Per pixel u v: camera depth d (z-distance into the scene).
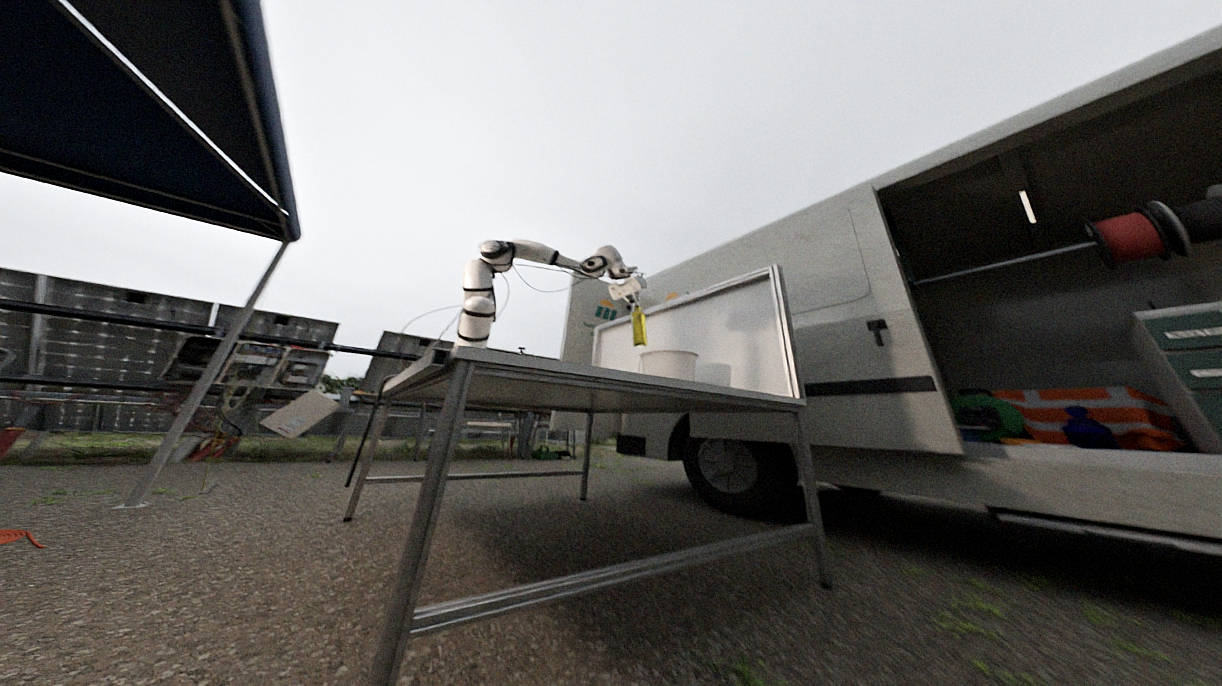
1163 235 1.266
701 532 1.575
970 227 2.338
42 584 0.870
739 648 0.739
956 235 2.435
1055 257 2.475
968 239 2.476
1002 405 1.683
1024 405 1.733
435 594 0.909
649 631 0.786
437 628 0.502
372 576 0.995
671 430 2.432
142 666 0.611
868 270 1.678
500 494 2.204
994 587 1.115
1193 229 1.249
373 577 0.989
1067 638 0.836
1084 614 0.961
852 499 2.598
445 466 0.573
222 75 1.357
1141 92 1.325
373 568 1.048
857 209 1.845
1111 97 1.351
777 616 0.877
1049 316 2.431
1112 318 2.225
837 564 1.254
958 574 1.211
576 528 1.549
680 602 0.925
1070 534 1.843
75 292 3.012
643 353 1.619
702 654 0.691
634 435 2.707
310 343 3.857
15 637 0.671
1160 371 1.266
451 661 0.660
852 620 0.874
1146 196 1.980
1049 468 1.134
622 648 0.722
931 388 1.341
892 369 1.463
